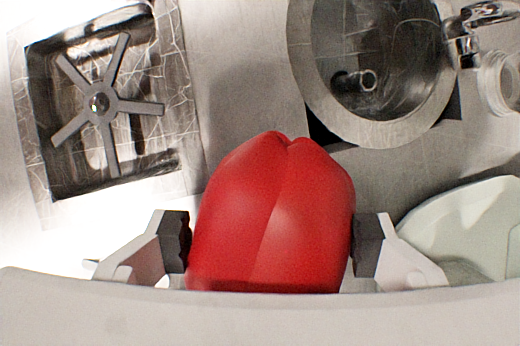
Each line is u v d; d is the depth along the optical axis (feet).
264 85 0.832
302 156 0.425
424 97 0.877
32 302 0.261
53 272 0.858
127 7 0.778
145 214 0.855
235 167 0.404
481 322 0.239
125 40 0.812
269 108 0.841
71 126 0.832
